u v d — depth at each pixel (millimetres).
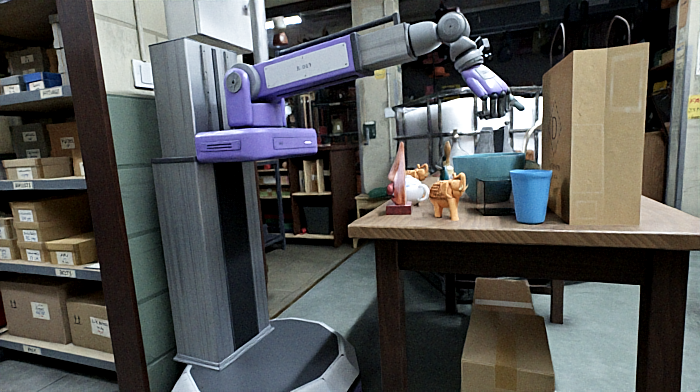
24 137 1745
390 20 910
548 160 848
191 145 1097
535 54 5985
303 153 1174
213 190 1138
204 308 1147
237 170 1235
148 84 1247
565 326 1784
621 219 658
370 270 2739
